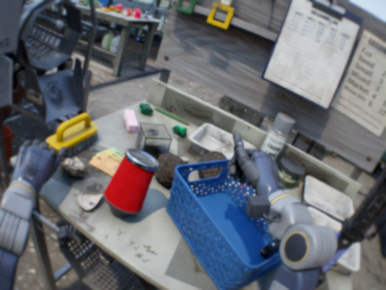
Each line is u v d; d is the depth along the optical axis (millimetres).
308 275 299
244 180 499
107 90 3118
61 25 1146
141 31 6426
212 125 945
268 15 744
